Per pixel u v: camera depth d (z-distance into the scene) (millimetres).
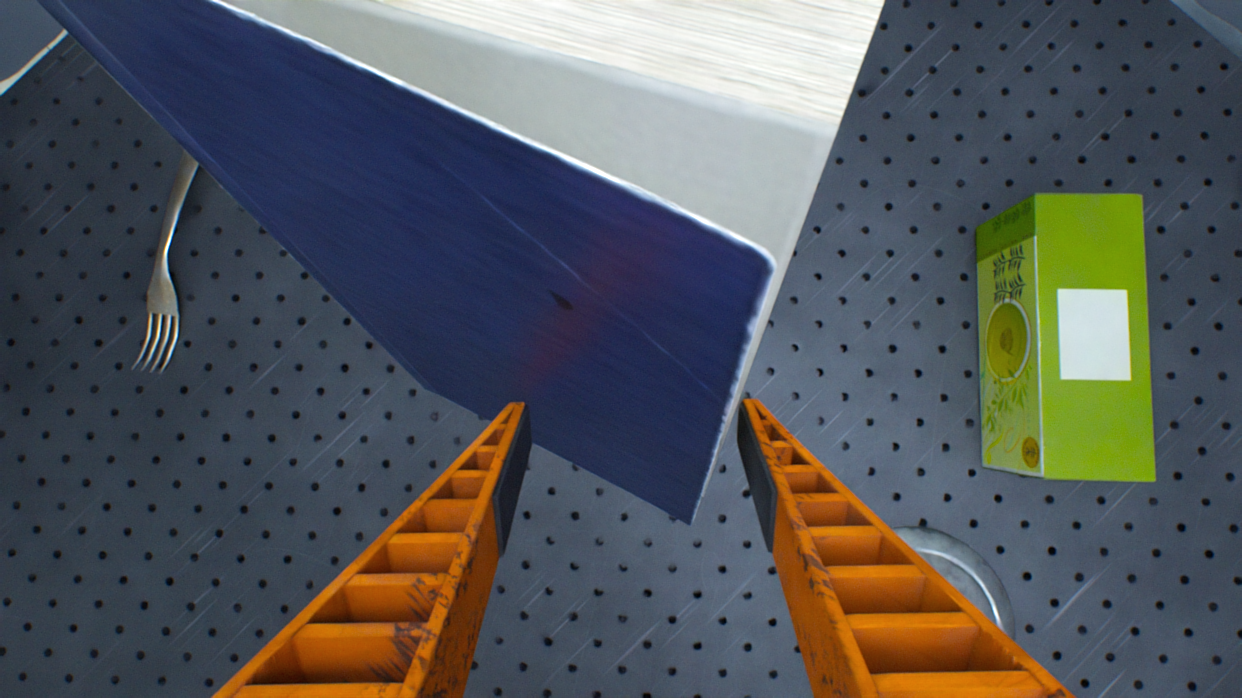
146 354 493
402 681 95
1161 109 476
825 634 96
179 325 494
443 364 181
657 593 459
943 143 481
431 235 93
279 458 480
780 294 476
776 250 76
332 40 72
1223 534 446
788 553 118
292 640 91
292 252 148
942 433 461
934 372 465
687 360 84
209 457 483
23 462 489
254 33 66
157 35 80
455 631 99
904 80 487
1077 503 452
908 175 480
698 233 55
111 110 513
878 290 473
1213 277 467
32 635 476
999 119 481
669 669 463
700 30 62
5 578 481
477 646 461
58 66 518
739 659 453
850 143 484
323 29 71
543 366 129
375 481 476
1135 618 444
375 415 480
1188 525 448
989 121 481
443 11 63
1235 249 464
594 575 462
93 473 486
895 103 485
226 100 87
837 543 113
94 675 471
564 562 464
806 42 61
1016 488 455
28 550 482
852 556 114
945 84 485
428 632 92
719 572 460
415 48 68
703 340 74
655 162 70
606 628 459
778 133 60
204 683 467
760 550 459
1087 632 444
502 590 472
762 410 159
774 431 151
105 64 99
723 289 61
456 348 154
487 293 105
